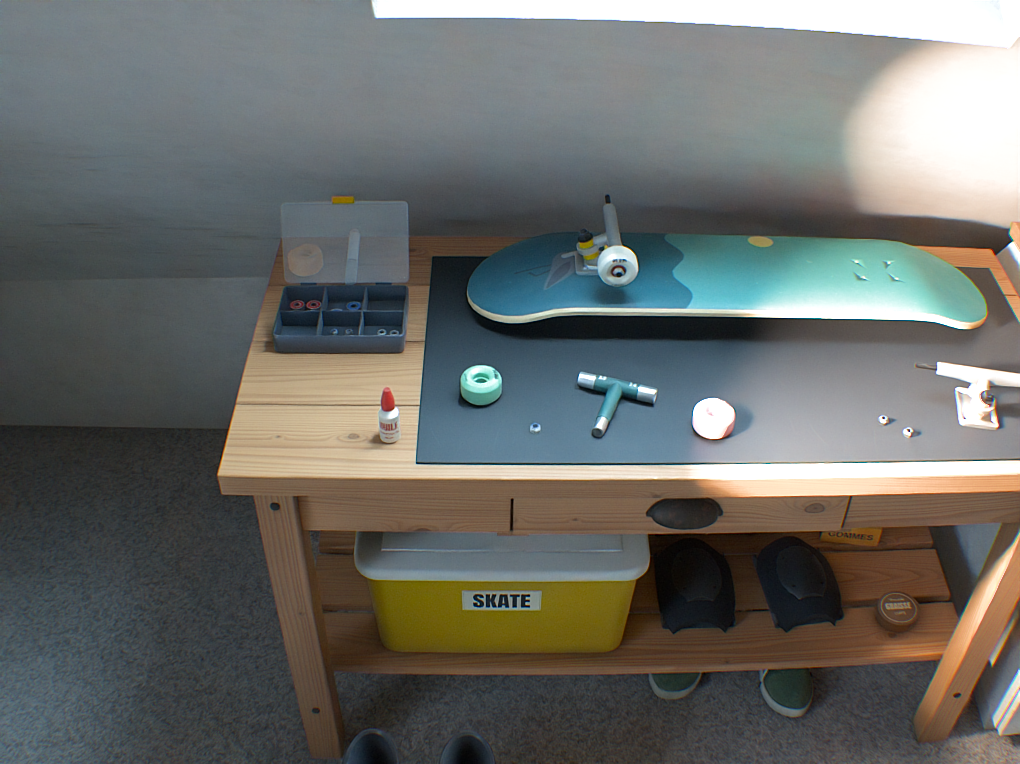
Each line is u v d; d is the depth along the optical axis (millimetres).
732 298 1606
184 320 2344
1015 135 1575
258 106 1529
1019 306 1724
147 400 2482
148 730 1912
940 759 1883
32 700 1941
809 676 1993
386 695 2000
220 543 2271
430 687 2016
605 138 1645
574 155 1706
